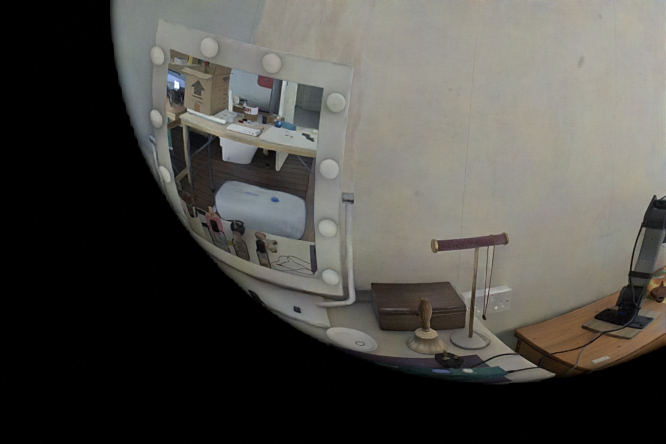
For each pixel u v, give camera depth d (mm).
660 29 1286
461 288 624
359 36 706
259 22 596
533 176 821
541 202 809
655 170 1068
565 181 865
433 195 681
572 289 761
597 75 1032
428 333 352
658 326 460
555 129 897
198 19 518
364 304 461
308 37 646
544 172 840
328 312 368
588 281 796
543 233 782
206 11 533
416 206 653
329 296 436
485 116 805
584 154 924
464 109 783
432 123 734
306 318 282
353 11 714
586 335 519
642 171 1031
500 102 837
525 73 898
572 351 433
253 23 589
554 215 815
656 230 717
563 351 437
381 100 691
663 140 1130
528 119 863
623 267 876
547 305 705
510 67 880
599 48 1068
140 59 391
